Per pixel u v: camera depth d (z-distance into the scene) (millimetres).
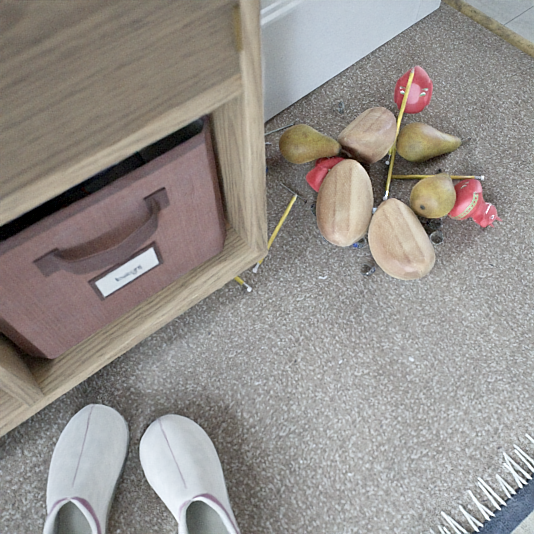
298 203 961
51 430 763
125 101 415
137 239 563
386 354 812
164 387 792
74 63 364
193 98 465
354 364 805
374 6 1045
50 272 551
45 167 411
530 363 802
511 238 915
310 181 938
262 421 764
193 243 698
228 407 775
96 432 710
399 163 1004
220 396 783
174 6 383
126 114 425
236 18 422
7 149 378
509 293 861
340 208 859
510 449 740
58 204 773
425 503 707
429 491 714
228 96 489
